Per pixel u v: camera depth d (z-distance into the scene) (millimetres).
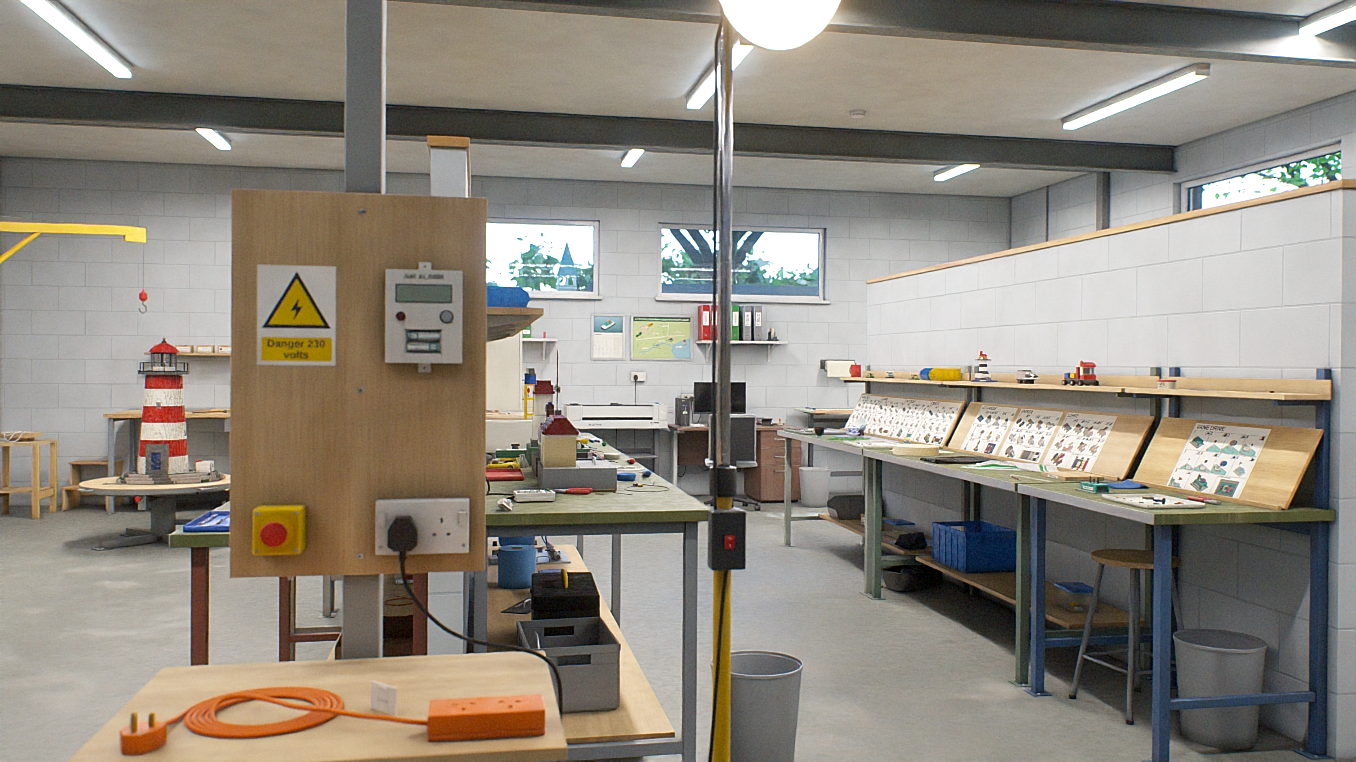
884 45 6249
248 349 1721
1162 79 6868
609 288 10955
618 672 3579
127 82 7211
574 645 3939
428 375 1776
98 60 6409
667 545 8034
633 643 5207
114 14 5795
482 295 1792
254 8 5679
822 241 11467
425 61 6653
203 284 10207
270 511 1682
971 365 6489
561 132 8061
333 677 1663
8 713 4107
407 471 1771
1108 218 9959
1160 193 9219
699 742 3849
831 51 6376
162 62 6721
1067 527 5425
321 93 7466
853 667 4822
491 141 7967
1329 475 3763
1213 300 4361
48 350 9952
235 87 7321
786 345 11321
